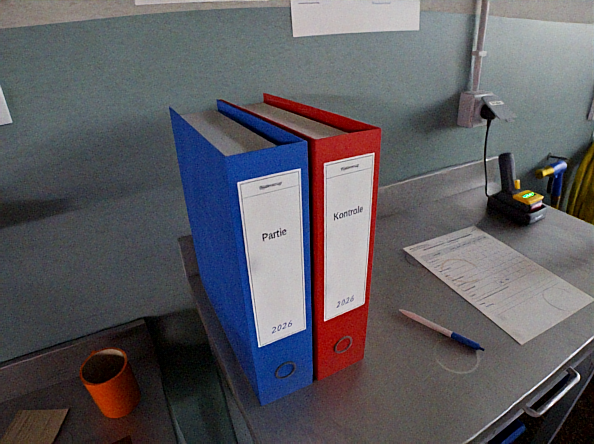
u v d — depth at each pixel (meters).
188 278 0.672
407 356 0.492
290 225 0.337
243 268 0.333
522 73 0.918
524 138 1.045
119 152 0.543
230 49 0.557
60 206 0.530
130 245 0.613
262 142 0.354
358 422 0.408
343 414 0.419
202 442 0.923
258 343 0.382
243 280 0.338
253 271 0.339
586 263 0.652
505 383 0.437
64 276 0.576
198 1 0.503
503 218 0.827
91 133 0.511
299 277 0.370
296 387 0.448
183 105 0.560
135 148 0.552
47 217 0.527
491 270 0.651
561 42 0.949
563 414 0.903
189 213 0.565
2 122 0.440
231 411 0.824
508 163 0.825
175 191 0.613
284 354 0.410
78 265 0.581
